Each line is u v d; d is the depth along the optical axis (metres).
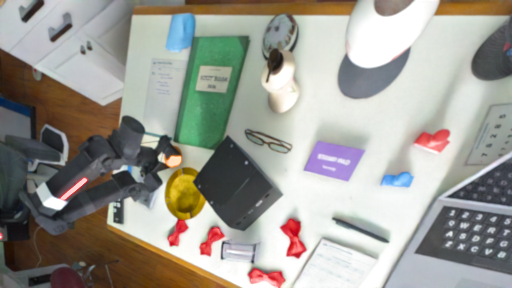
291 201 0.617
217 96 0.624
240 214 0.570
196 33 0.622
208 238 0.759
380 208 0.531
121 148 0.560
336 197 0.566
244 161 0.529
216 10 0.586
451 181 0.465
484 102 0.420
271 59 0.422
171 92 0.698
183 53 0.652
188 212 0.752
